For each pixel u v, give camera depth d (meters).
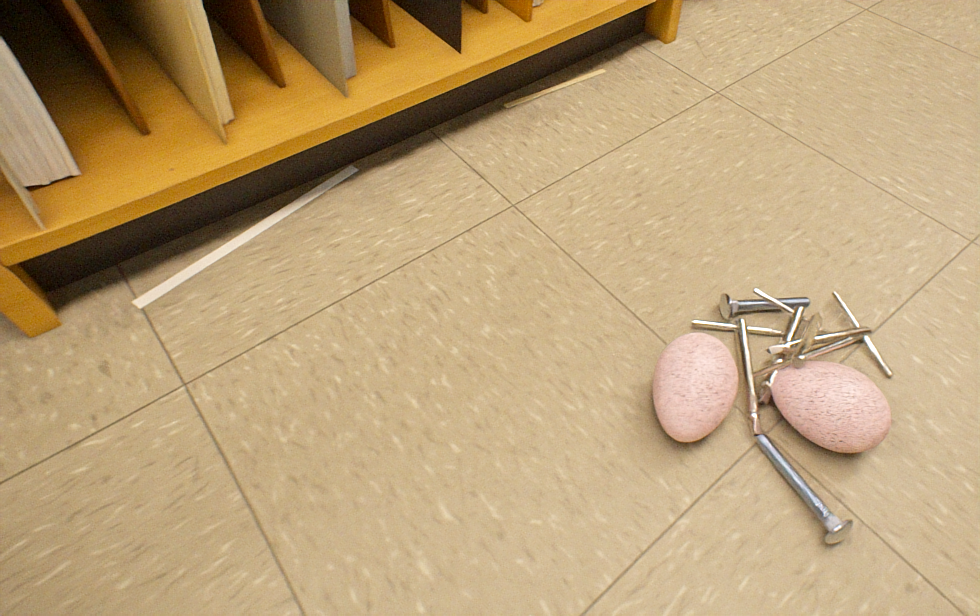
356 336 0.547
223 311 0.560
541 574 0.431
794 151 0.730
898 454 0.496
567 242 0.626
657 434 0.498
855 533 0.457
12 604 0.424
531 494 0.465
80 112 0.590
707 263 0.614
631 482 0.473
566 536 0.447
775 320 0.573
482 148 0.716
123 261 0.592
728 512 0.462
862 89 0.813
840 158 0.724
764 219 0.656
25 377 0.518
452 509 0.456
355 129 0.669
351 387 0.516
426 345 0.543
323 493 0.461
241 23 0.623
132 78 0.627
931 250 0.636
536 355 0.540
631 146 0.727
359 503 0.457
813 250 0.630
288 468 0.472
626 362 0.539
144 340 0.540
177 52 0.566
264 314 0.559
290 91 0.625
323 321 0.556
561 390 0.519
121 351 0.533
